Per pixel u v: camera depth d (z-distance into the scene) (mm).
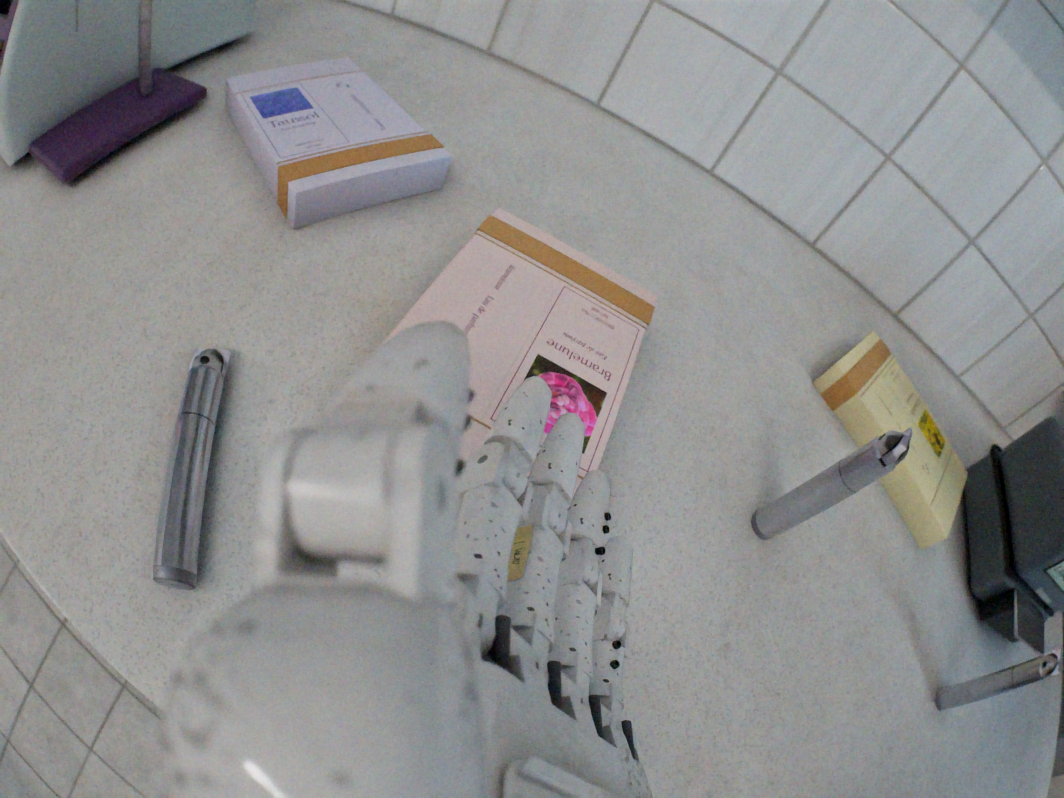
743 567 275
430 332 61
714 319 387
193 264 251
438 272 312
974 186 394
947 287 490
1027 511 307
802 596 278
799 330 430
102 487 173
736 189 544
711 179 534
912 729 245
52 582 139
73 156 229
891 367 412
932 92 355
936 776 226
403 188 330
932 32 309
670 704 217
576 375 266
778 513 273
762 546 287
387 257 304
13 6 122
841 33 364
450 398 51
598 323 292
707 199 500
